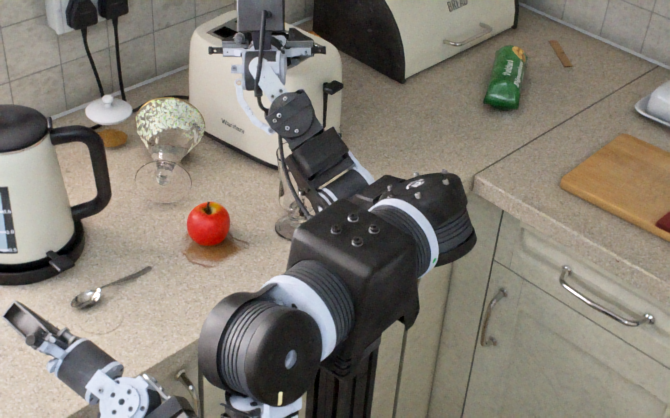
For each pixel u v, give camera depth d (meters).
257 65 1.400
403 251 1.105
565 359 1.872
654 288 1.607
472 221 1.904
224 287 1.520
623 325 1.737
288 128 1.407
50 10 1.724
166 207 1.666
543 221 1.718
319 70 1.685
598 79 2.087
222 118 1.777
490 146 1.868
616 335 1.763
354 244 1.094
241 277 1.540
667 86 1.953
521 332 1.938
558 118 1.959
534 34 2.231
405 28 2.000
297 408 1.064
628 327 1.731
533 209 1.724
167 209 1.662
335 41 2.121
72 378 1.179
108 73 1.897
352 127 1.893
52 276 1.514
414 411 2.201
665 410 1.752
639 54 2.172
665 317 1.674
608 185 1.758
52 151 1.460
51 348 1.162
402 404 2.139
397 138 1.872
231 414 1.052
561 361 1.882
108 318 1.455
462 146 1.863
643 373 1.749
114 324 1.446
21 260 1.487
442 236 1.213
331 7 2.088
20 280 1.493
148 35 1.922
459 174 1.791
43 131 1.431
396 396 2.112
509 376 2.015
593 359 1.831
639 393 1.783
